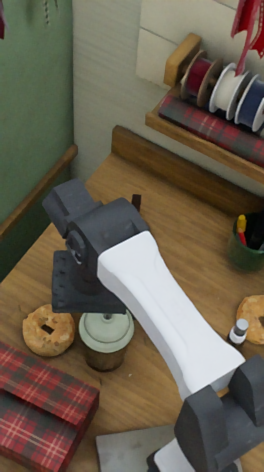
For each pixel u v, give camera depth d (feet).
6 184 4.367
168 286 2.422
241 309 4.057
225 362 2.277
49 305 3.990
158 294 2.396
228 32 3.446
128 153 4.640
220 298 4.180
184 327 2.335
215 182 4.368
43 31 3.843
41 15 3.740
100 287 2.956
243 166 3.571
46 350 3.842
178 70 3.470
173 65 3.446
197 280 4.237
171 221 4.459
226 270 4.289
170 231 4.417
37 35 3.806
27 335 3.877
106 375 3.872
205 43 3.578
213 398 2.198
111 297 3.062
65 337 3.883
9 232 4.772
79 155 5.111
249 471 3.638
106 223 2.537
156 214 4.481
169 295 2.397
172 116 3.616
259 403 2.303
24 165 4.464
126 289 2.447
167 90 3.986
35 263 4.229
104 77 4.318
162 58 3.824
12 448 3.399
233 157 3.566
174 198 4.559
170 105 3.622
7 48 3.600
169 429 3.679
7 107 3.902
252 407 2.312
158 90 4.137
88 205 2.775
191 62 3.414
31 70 3.938
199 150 3.667
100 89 4.424
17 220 4.690
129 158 4.675
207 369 2.260
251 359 2.278
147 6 3.609
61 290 3.055
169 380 3.880
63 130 4.737
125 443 3.624
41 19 3.760
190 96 3.681
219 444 2.283
